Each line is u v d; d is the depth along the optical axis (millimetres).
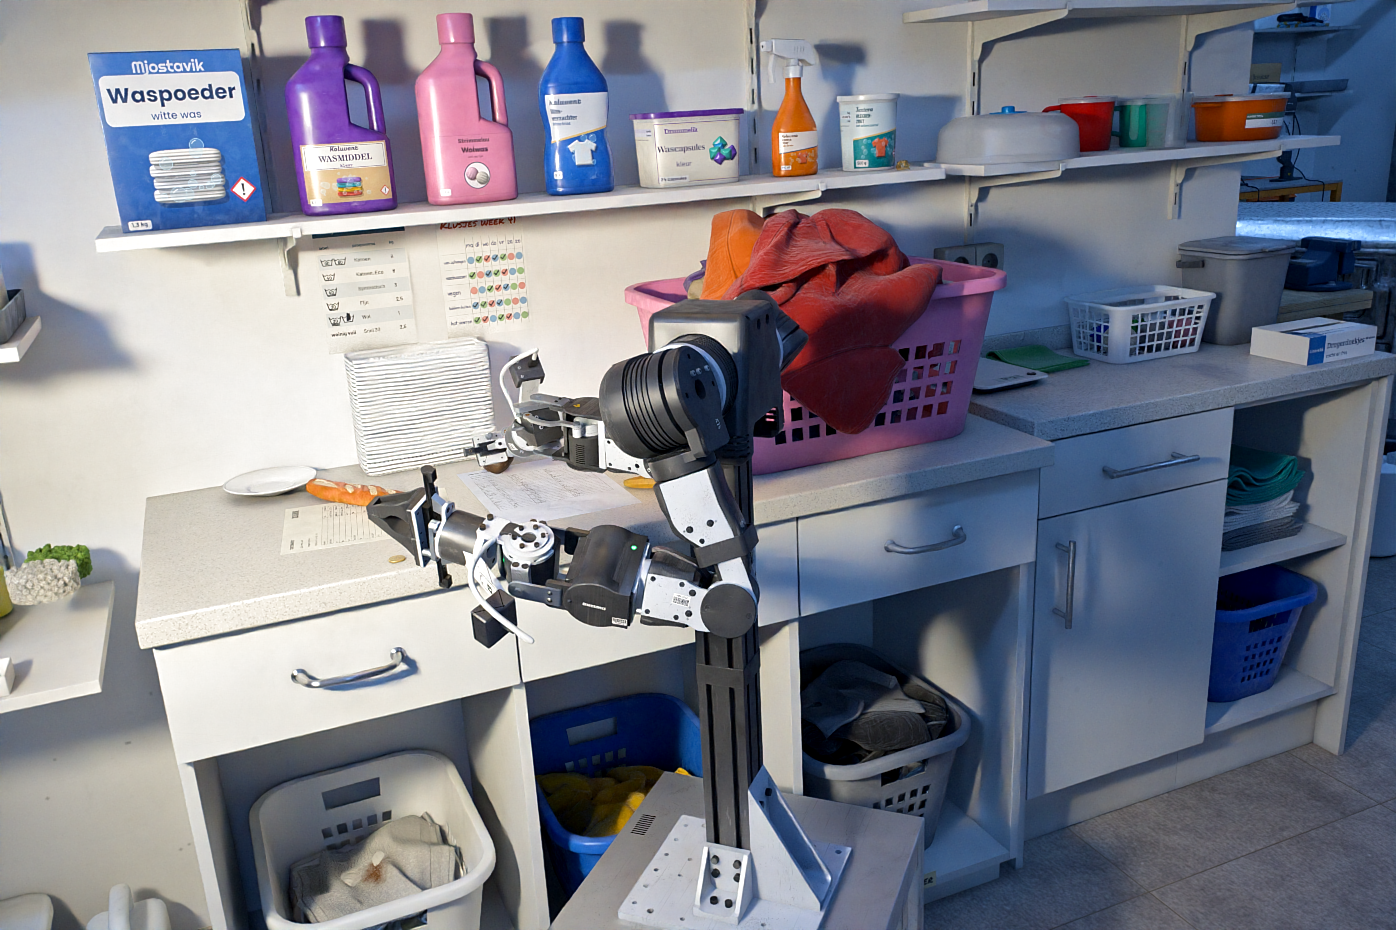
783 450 1802
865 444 1867
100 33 1678
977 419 2044
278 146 1809
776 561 1758
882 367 1730
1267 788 2467
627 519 1643
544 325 2053
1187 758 2466
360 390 1940
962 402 1925
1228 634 2400
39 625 1705
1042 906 2150
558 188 1834
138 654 1924
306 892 1914
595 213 2037
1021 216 2394
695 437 1139
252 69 1756
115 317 1781
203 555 1594
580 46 1794
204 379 1854
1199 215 2582
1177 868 2233
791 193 2009
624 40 1978
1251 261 2386
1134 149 2236
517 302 2021
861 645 2420
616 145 2020
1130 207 2500
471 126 1746
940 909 2157
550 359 2074
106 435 1819
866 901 1480
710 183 1913
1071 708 2196
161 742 1977
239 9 1740
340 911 1794
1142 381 2199
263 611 1446
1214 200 2588
